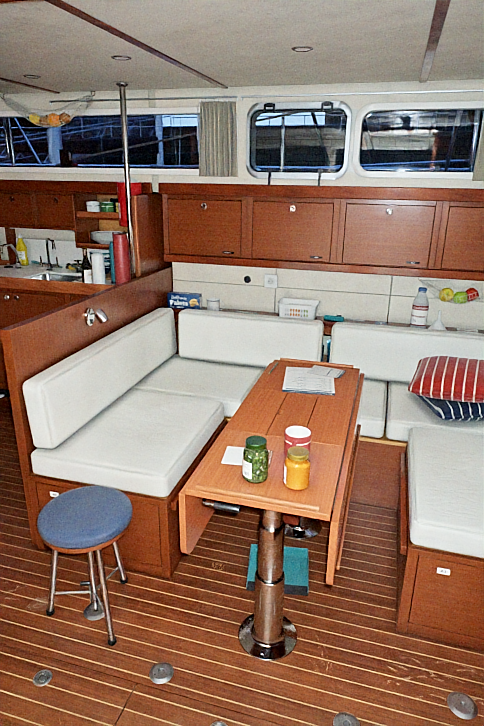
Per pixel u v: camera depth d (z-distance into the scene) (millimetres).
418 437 2258
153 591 2029
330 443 1690
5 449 3050
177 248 3153
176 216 3089
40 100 3051
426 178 2617
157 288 3152
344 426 1806
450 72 2276
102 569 1740
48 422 2057
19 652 1764
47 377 2059
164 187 3000
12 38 1800
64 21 1588
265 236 2980
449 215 2680
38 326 2101
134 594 2013
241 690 1645
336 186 2741
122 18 1548
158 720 1551
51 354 2204
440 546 1713
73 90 2928
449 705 1606
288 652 1773
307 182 2785
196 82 2615
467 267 2737
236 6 1423
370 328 2802
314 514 1346
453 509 1770
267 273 3166
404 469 2253
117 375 2531
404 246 2790
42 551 2234
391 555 2240
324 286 3095
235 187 2888
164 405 2529
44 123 2987
